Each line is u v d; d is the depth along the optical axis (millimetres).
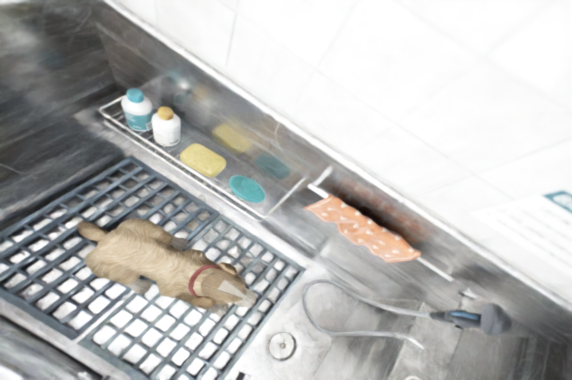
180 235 1170
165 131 753
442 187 554
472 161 477
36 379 695
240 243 1223
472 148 459
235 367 1051
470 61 370
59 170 976
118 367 941
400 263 831
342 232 747
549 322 688
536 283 611
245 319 1086
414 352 877
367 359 950
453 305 865
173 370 1001
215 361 1013
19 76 643
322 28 432
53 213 1084
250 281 1174
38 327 955
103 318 1004
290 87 550
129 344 969
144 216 1129
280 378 1077
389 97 462
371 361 929
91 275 1012
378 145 550
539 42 328
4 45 580
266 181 858
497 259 609
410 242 719
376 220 719
